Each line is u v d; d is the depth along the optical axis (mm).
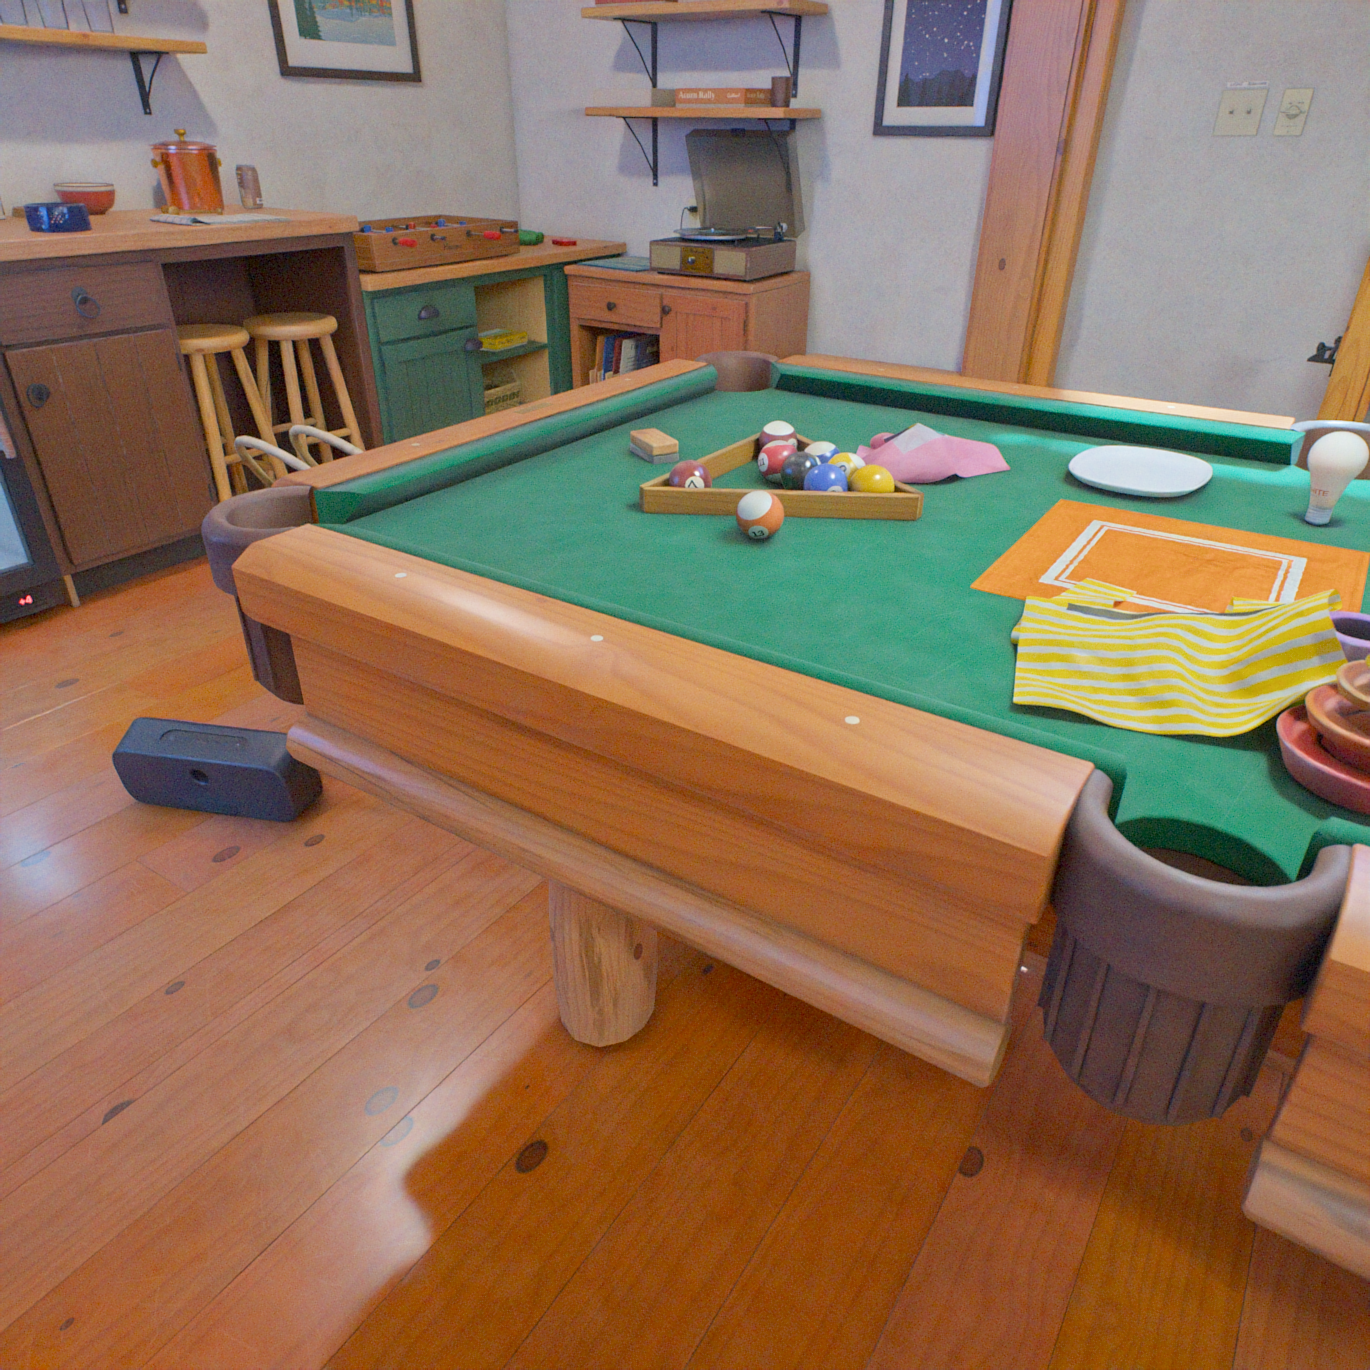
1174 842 740
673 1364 1126
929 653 950
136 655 2571
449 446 1370
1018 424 1652
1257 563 1145
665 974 1627
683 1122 1390
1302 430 1485
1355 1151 653
